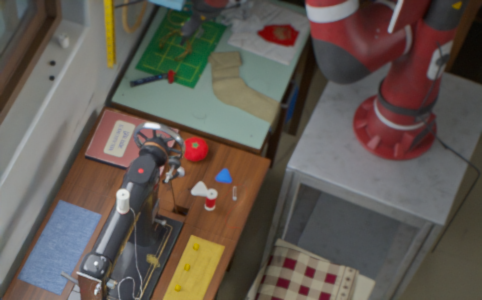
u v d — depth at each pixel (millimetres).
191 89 2434
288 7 2545
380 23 1975
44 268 2169
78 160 2302
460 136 2293
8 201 2010
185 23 2324
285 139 3217
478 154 3153
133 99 2428
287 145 3205
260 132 2363
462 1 1869
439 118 2320
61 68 2065
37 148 2067
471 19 2444
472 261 2972
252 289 2464
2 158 1964
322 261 2486
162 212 2223
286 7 2545
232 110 2398
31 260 2180
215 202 2229
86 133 2395
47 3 2067
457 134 2296
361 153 2284
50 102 2040
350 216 2780
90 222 2219
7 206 2015
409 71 2082
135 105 2419
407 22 1925
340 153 2286
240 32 2511
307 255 2483
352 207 2793
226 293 2962
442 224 2185
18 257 2221
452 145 2282
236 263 3008
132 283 2132
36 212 2230
